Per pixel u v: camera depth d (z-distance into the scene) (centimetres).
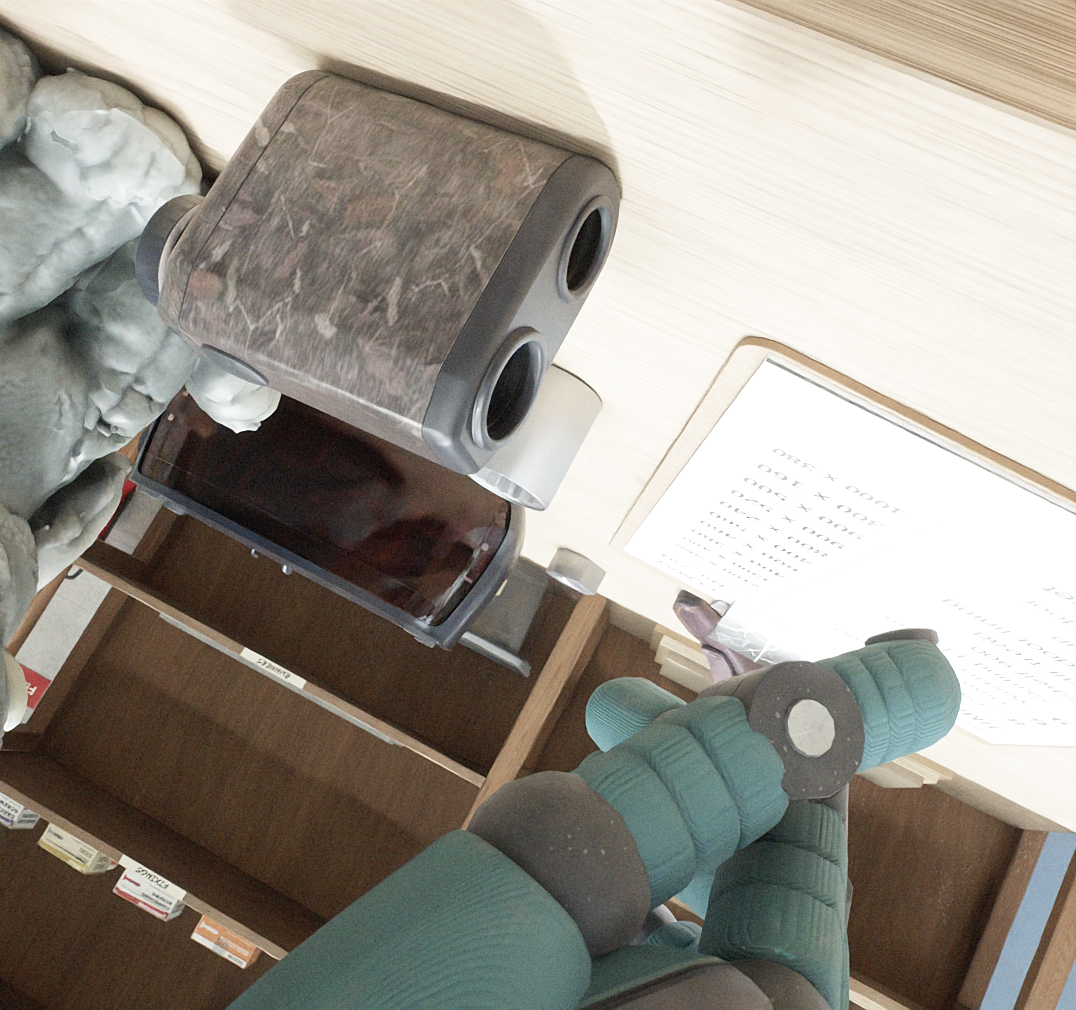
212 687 227.7
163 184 31.9
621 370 33.8
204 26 26.3
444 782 219.8
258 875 217.0
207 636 194.9
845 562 39.0
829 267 22.5
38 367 34.3
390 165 22.6
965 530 30.6
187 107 31.5
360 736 223.2
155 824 216.7
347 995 10.1
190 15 26.1
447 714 223.4
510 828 11.7
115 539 390.6
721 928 12.6
